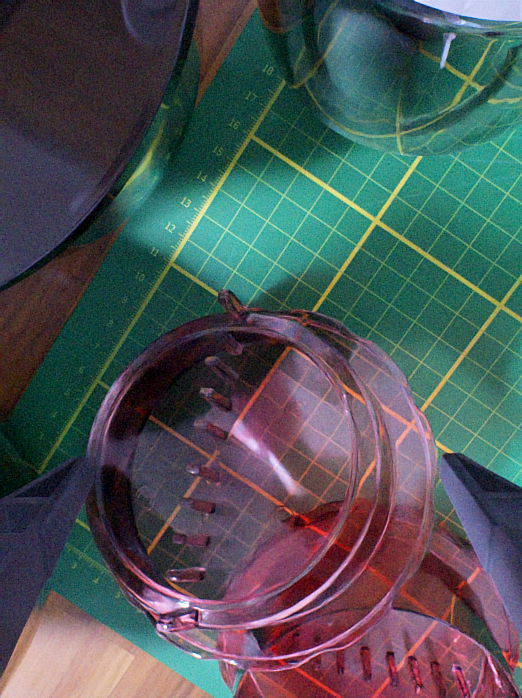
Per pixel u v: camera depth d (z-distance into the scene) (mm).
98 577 223
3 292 213
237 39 190
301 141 193
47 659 234
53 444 217
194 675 226
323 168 194
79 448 216
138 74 108
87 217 114
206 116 195
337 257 198
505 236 192
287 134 193
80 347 210
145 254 203
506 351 198
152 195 200
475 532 129
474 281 195
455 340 199
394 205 194
